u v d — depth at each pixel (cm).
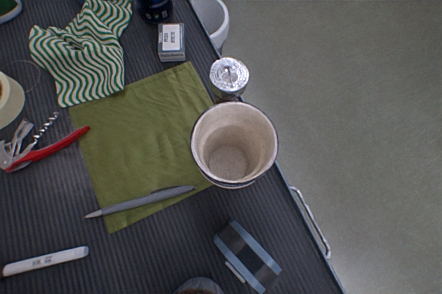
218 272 27.1
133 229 28.3
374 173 121.5
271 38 147.5
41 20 37.8
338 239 110.6
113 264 27.0
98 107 33.1
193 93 34.3
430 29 153.4
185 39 37.5
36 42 32.0
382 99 135.8
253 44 145.5
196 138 20.9
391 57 145.6
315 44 147.1
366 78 140.1
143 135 32.0
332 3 158.5
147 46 36.9
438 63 145.0
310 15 154.6
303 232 28.7
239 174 30.0
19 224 28.1
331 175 120.5
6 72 34.6
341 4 158.5
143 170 30.5
